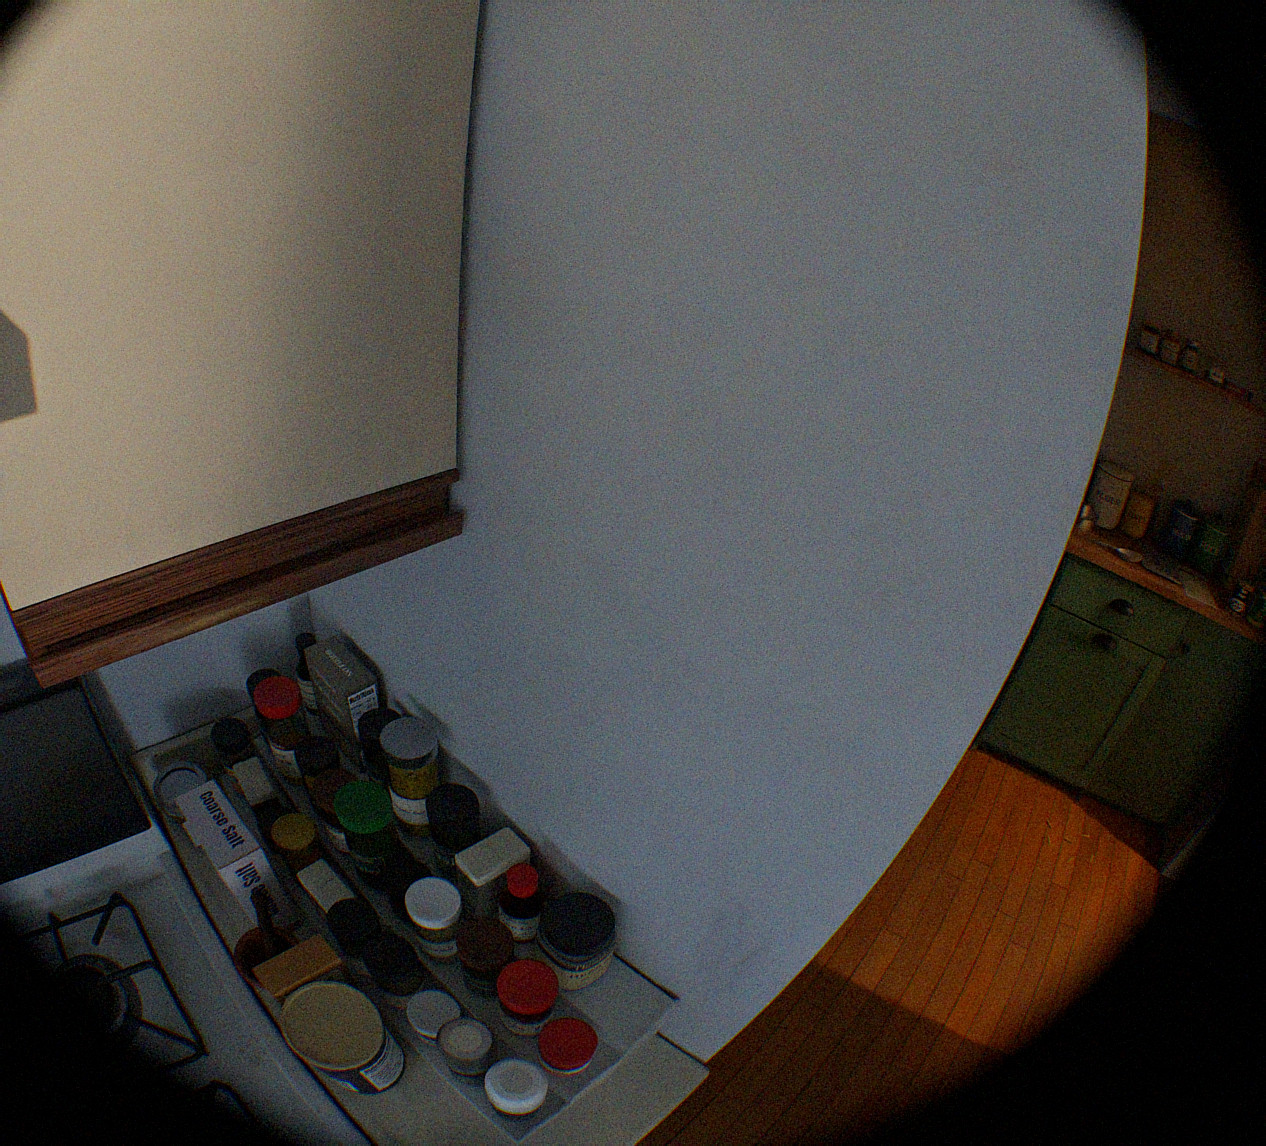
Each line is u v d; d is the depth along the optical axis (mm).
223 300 261
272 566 342
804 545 255
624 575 335
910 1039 950
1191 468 1437
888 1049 939
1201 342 1318
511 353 354
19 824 383
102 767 466
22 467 206
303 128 255
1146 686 1366
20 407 199
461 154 325
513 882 426
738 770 310
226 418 283
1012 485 187
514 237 329
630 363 297
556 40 272
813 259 221
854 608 244
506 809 510
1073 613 1559
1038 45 132
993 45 144
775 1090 891
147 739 603
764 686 286
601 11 249
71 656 241
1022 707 1736
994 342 180
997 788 1723
